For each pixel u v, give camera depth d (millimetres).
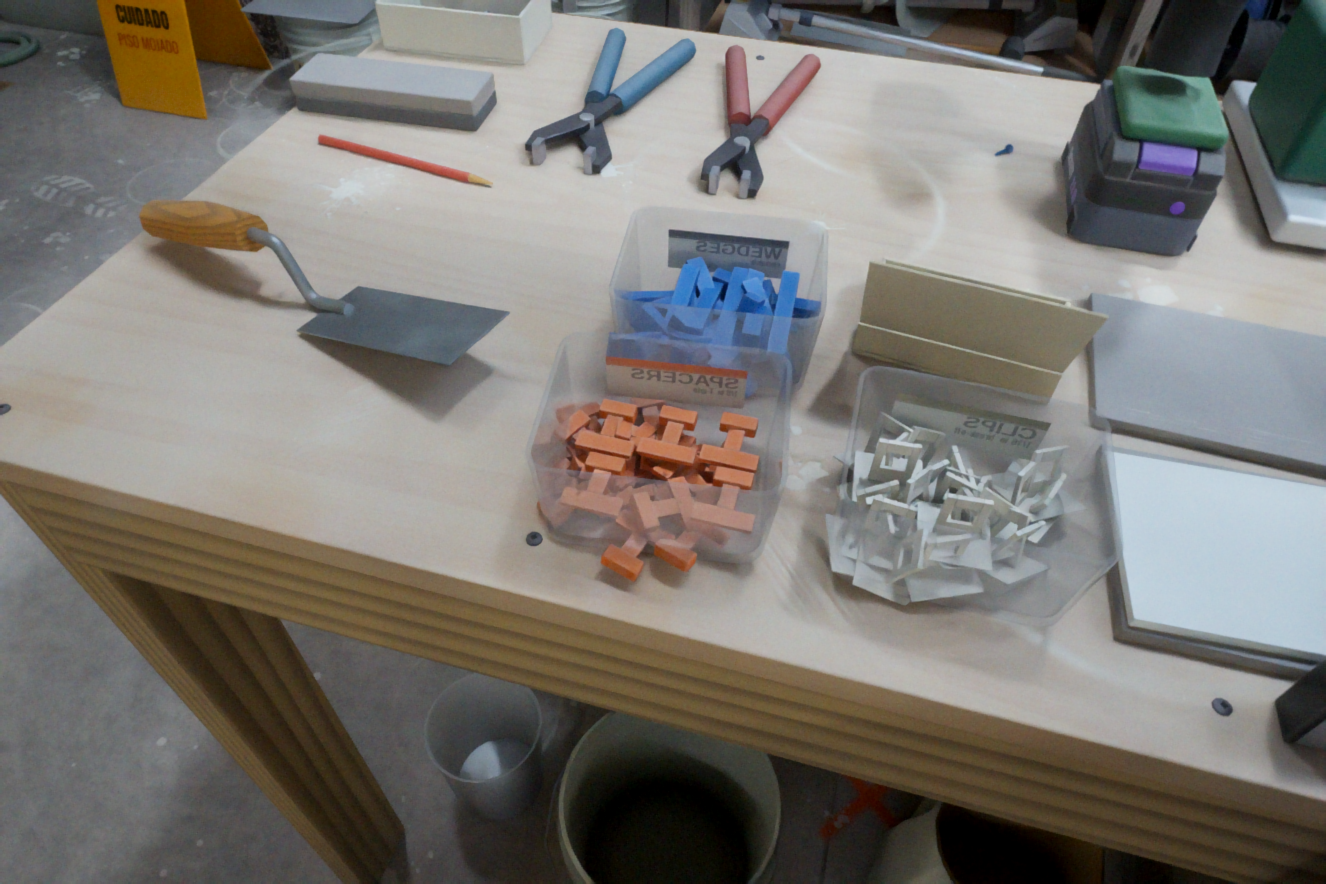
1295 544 385
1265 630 355
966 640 366
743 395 425
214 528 414
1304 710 329
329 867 1016
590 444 408
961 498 358
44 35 2788
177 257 542
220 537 433
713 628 368
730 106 663
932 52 2257
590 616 375
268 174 611
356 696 1259
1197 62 519
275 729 769
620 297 451
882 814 1157
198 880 1088
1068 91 721
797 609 375
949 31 2459
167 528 443
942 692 350
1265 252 566
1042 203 602
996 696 349
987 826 984
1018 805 405
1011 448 407
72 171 2228
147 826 1131
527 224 574
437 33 732
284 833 1128
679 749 1101
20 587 1376
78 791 1160
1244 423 446
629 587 382
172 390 461
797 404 462
